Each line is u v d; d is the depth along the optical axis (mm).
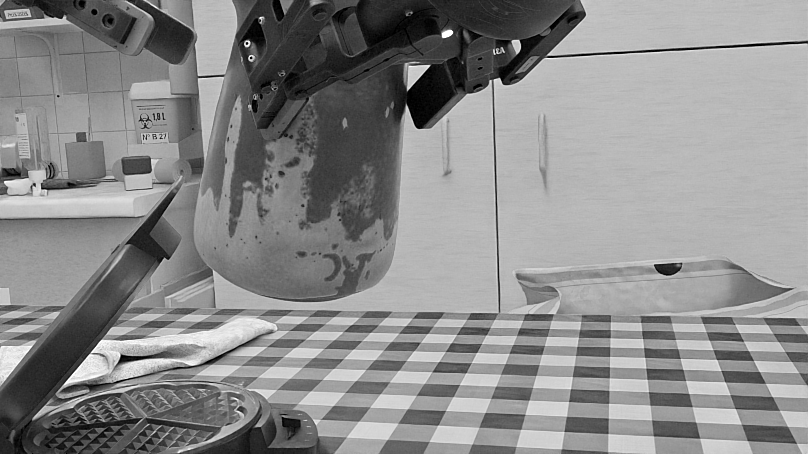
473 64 363
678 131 1506
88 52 2339
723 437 730
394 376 934
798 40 1438
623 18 1500
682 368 916
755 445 710
